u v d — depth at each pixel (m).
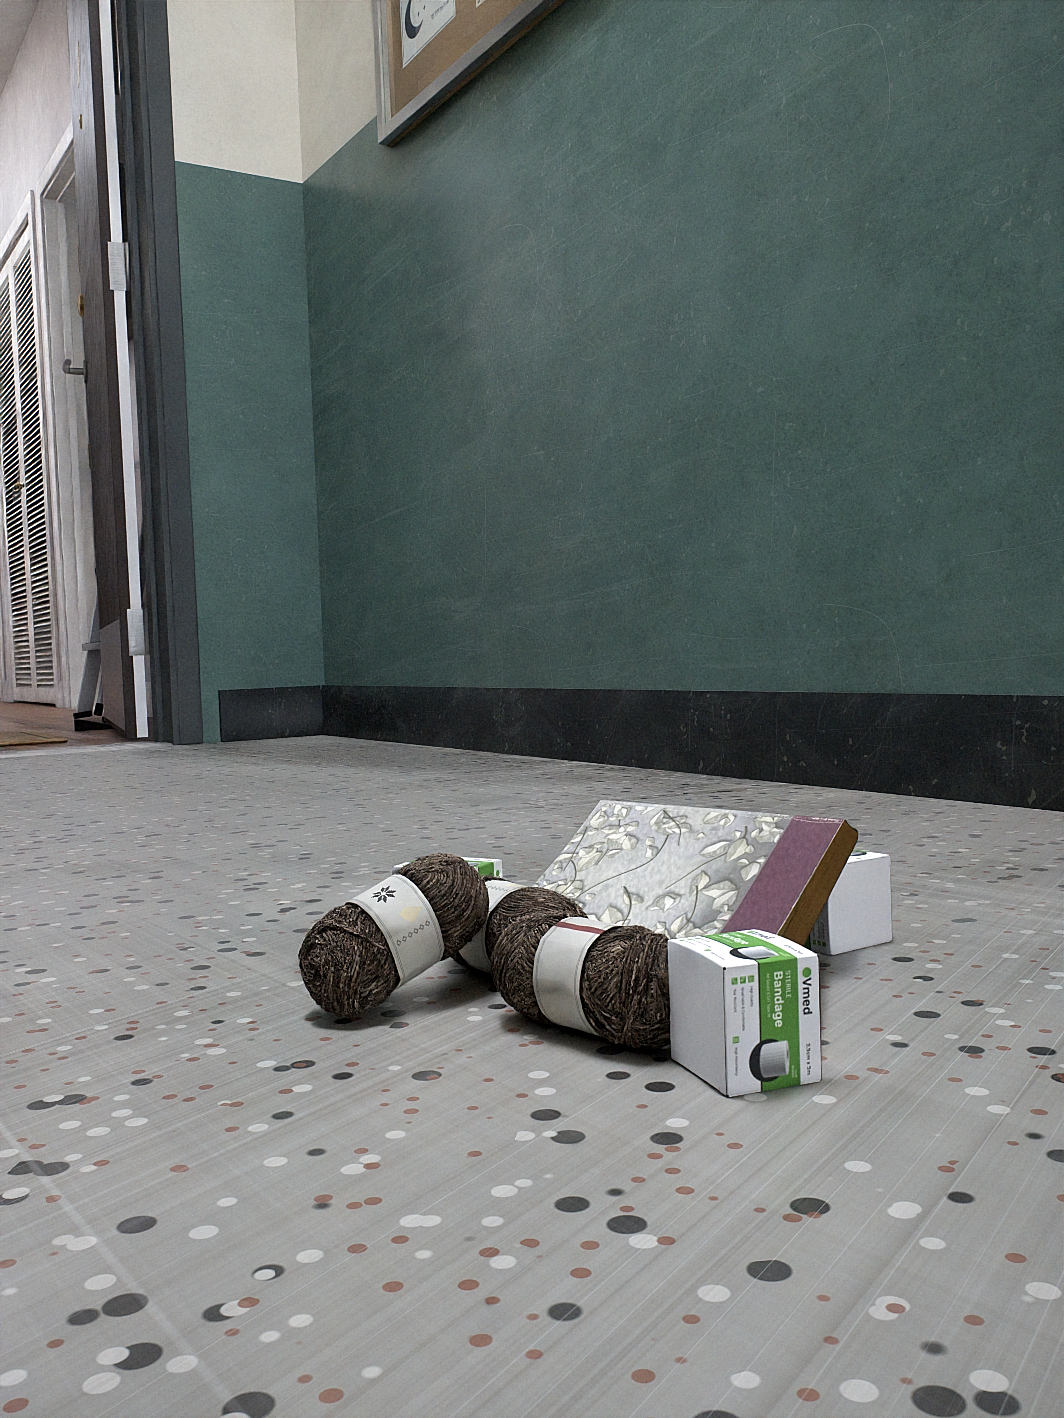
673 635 1.677
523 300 1.949
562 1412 0.278
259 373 2.635
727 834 0.675
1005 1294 0.321
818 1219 0.366
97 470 3.164
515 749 2.022
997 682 1.241
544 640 1.954
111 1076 0.516
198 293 2.562
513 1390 0.287
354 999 0.572
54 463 4.953
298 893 0.902
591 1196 0.387
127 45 2.540
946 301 1.267
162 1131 0.453
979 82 1.219
